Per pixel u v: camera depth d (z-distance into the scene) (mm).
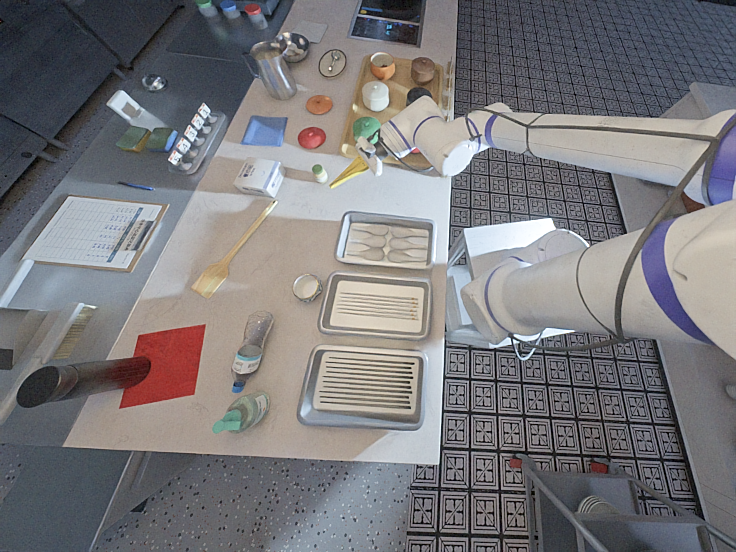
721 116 304
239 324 820
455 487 1367
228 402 737
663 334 273
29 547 835
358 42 1444
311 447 715
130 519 1208
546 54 3022
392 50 1444
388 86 1319
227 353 785
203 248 905
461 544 1281
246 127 1126
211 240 919
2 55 1554
